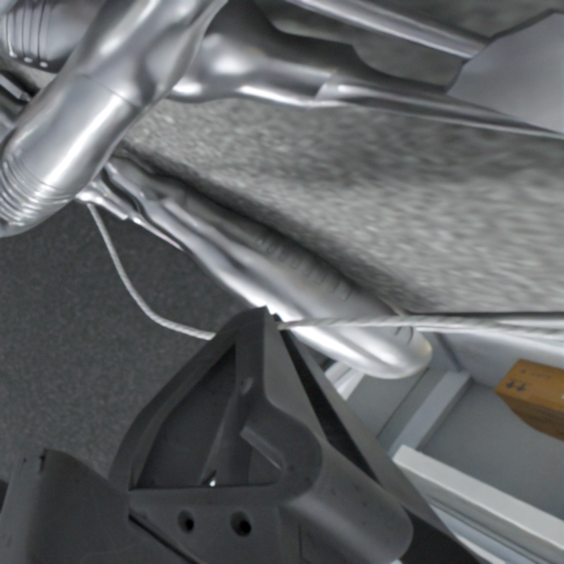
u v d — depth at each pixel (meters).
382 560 0.085
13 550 0.058
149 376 0.217
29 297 0.228
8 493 0.067
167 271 0.206
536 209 0.111
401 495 0.109
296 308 0.162
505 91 0.072
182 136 0.151
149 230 0.194
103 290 0.216
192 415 0.125
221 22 0.090
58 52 0.105
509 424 1.875
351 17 0.073
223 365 0.134
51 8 0.100
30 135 0.105
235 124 0.132
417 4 0.085
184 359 0.211
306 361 0.132
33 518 0.060
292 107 0.094
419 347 0.160
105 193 0.188
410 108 0.088
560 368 1.557
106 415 0.227
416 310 0.172
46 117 0.099
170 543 0.071
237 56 0.092
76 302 0.221
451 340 1.726
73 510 0.061
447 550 0.096
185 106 0.137
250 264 0.162
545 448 1.808
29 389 0.237
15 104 0.182
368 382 2.157
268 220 0.168
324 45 0.089
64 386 0.231
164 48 0.074
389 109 0.090
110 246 0.201
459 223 0.124
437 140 0.105
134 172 0.173
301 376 0.130
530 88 0.071
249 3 0.092
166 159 0.170
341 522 0.083
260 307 0.146
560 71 0.069
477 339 1.635
